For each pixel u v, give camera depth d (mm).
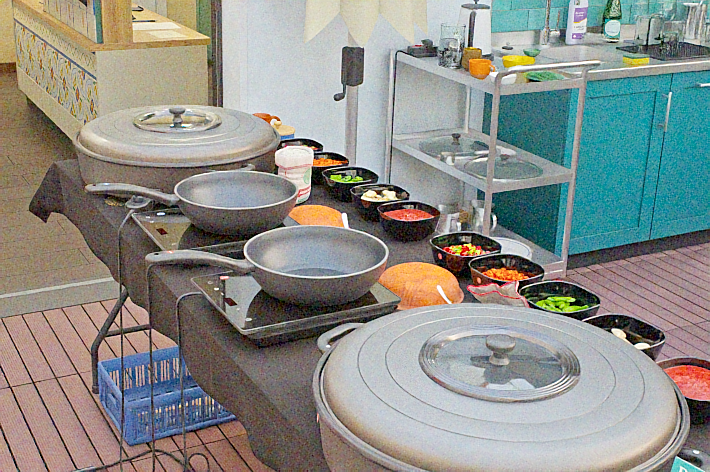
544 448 1445
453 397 1560
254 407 1960
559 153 4231
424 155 4159
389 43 4322
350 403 1562
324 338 1859
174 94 5362
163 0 8386
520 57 4004
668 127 4437
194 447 3099
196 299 2286
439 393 1570
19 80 6990
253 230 2476
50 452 3051
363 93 4340
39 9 6086
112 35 5110
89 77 5307
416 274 2319
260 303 2127
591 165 4306
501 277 2326
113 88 5198
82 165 2931
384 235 2704
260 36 4036
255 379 1951
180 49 5299
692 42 4826
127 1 5091
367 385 1598
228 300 2135
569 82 3816
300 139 3320
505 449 1440
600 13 4791
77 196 3039
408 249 2614
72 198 3107
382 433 1491
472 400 1552
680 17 4927
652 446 1493
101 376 3263
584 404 1554
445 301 2285
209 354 2158
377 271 2114
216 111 3183
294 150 2926
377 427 1502
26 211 5024
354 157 4067
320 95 4246
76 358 3610
